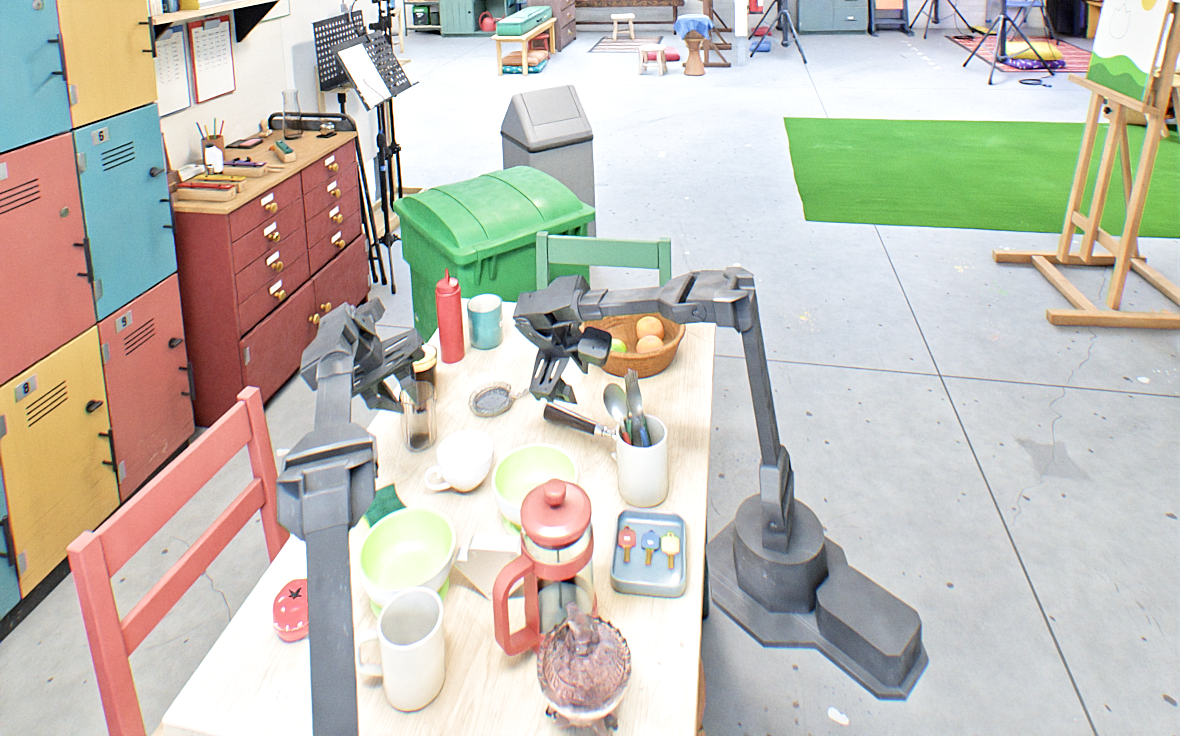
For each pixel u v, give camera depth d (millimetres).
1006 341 2799
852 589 972
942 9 9523
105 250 2049
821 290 3225
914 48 8346
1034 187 4243
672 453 1302
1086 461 2192
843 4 9314
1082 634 1682
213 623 1801
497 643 926
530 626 956
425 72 8202
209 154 2697
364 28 3562
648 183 4577
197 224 2409
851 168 4672
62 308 1916
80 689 1657
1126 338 2785
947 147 4986
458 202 2282
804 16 9437
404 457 1321
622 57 8563
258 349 2506
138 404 2152
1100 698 1548
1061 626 1703
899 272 3351
